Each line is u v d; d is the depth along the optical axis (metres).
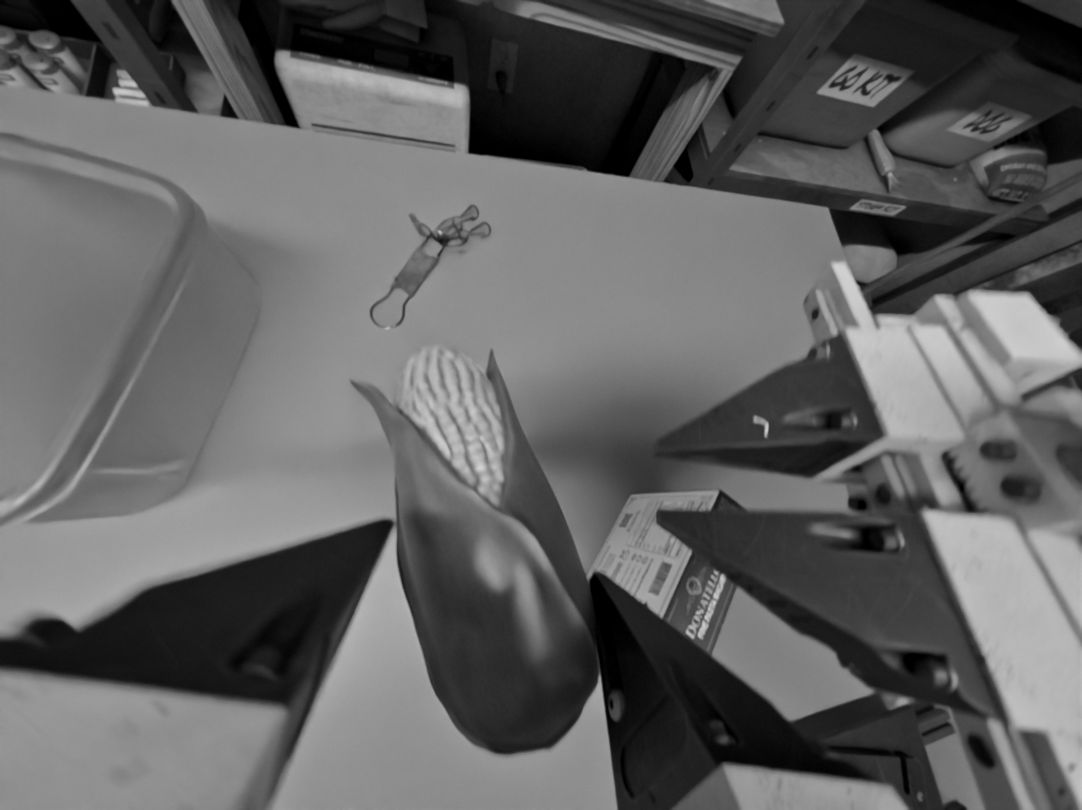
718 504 0.231
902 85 0.691
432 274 0.369
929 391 0.106
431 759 0.260
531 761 0.275
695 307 0.446
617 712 0.088
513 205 0.421
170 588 0.059
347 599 0.070
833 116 0.746
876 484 0.113
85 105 0.330
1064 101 0.744
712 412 0.126
